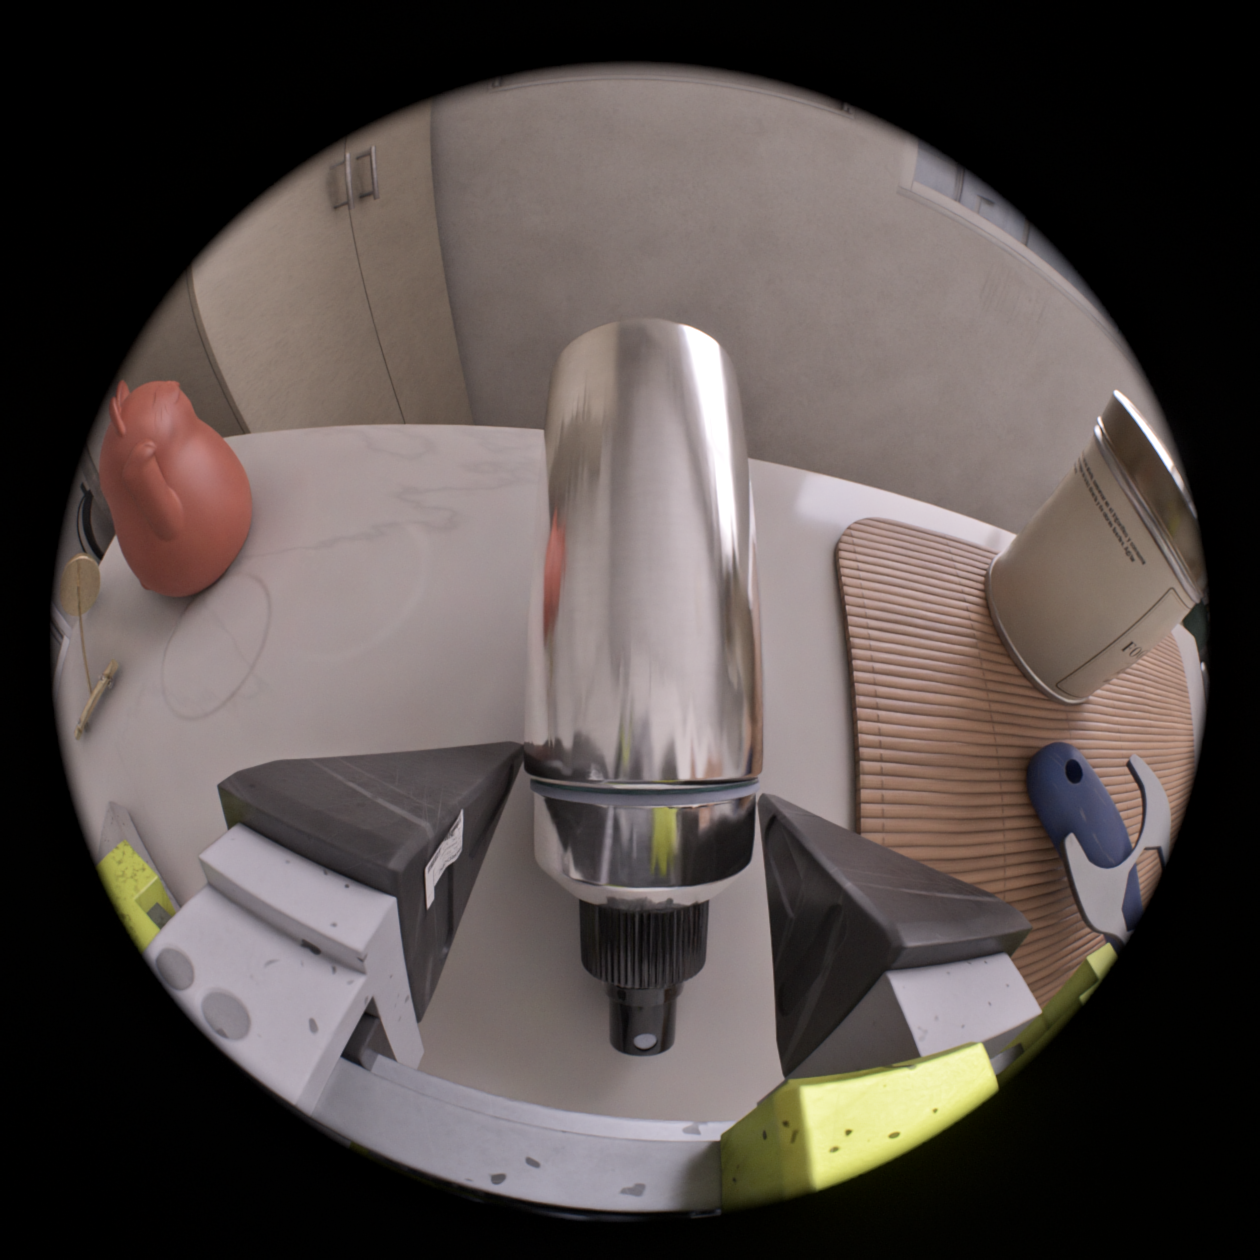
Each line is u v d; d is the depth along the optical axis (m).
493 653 0.137
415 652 0.136
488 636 0.140
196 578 0.129
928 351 0.897
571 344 0.095
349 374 0.706
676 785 0.071
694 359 0.089
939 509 0.184
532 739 0.083
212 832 0.100
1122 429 0.070
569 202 0.745
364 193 0.472
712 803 0.074
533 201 0.742
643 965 0.075
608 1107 0.076
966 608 0.151
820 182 0.596
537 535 0.093
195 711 0.119
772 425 1.240
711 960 0.098
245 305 0.383
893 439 1.172
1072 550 0.105
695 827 0.072
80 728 0.095
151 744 0.109
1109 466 0.081
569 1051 0.084
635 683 0.073
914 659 0.139
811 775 0.123
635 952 0.075
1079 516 0.100
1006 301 0.667
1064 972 0.079
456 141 0.556
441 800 0.056
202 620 0.137
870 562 0.158
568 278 0.933
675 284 0.918
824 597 0.153
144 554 0.104
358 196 0.464
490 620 0.142
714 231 0.776
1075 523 0.102
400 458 0.181
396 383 0.872
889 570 0.157
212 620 0.137
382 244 0.617
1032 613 0.127
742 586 0.084
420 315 0.863
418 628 0.140
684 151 0.597
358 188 0.447
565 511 0.085
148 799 0.099
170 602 0.140
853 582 0.153
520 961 0.096
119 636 0.129
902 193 0.586
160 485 0.092
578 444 0.086
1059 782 0.101
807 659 0.141
